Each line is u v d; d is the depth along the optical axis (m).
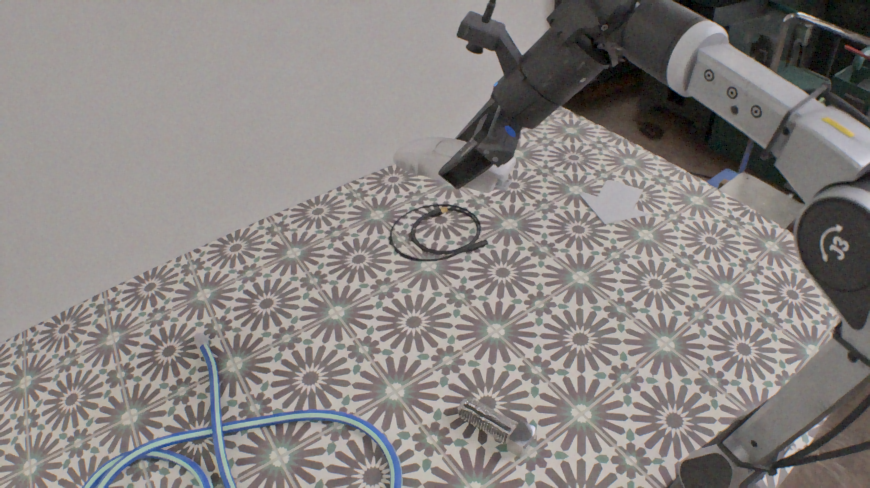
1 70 0.550
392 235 0.900
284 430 0.617
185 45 0.704
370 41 0.891
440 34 0.969
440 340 0.719
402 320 0.751
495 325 0.735
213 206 0.879
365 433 0.605
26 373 0.681
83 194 0.719
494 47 0.421
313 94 0.883
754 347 0.669
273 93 0.837
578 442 0.587
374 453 0.591
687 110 2.699
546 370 0.671
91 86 0.646
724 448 0.372
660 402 0.619
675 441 0.575
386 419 0.627
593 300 0.760
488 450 0.588
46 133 0.635
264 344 0.726
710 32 0.309
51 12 0.556
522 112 0.444
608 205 0.932
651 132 2.775
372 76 0.934
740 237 0.850
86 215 0.738
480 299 0.775
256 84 0.809
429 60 0.988
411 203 0.969
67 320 0.771
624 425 0.599
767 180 2.386
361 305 0.777
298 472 0.573
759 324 0.699
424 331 0.733
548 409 0.625
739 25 2.302
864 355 0.254
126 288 0.827
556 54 0.403
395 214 0.946
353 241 0.893
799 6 2.656
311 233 0.916
